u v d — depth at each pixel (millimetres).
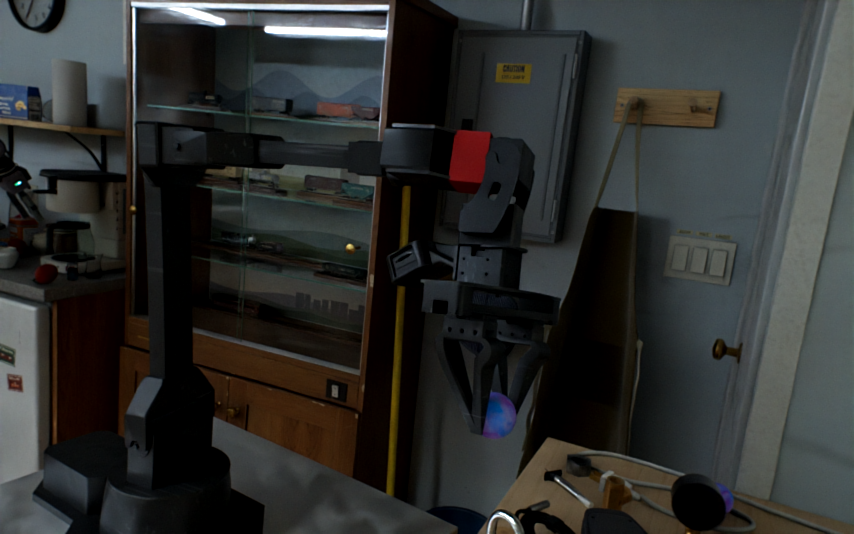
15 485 816
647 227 1806
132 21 2039
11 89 2565
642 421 1880
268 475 888
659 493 821
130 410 671
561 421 1962
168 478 699
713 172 1721
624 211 1826
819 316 786
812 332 791
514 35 1807
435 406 2167
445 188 567
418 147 518
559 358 1862
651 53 1750
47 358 2122
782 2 1613
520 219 533
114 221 2320
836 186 762
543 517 682
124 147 2629
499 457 2089
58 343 2087
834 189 758
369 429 1909
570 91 1761
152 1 1985
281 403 1947
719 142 1706
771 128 1654
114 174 2317
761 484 830
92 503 751
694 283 1774
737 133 1687
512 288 524
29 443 2155
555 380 1879
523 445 1873
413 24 1745
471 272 532
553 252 1927
